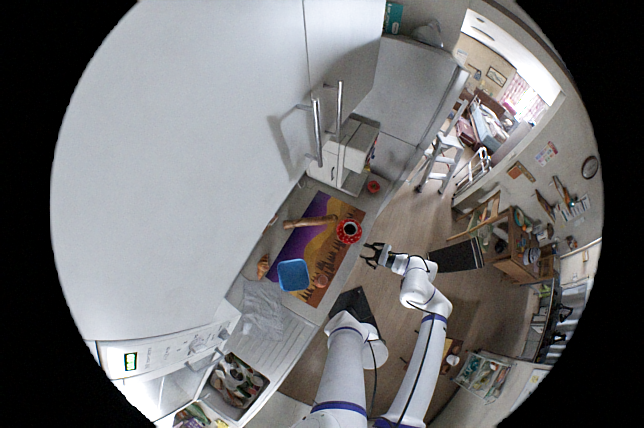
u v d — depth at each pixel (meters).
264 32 0.098
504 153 1.000
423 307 0.441
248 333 0.671
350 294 1.490
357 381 0.242
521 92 1.522
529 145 0.554
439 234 1.730
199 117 0.104
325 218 0.921
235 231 0.233
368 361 0.489
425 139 0.680
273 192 0.296
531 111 1.587
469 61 1.884
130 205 0.067
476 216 1.354
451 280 1.470
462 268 1.027
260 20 0.082
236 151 0.170
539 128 0.387
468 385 0.583
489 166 1.236
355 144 0.674
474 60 1.756
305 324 0.712
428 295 0.435
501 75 1.469
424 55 0.350
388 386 0.962
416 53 0.360
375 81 0.562
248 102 0.147
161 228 0.106
